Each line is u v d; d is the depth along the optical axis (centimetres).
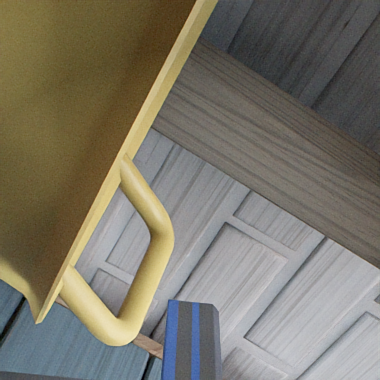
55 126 13.9
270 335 68.9
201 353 18.3
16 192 15.6
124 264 66.6
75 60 13.0
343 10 48.1
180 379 17.1
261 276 64.2
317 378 71.5
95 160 13.9
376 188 46.6
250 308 67.4
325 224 49.0
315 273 63.0
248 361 72.0
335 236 49.5
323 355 69.4
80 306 29.0
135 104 12.7
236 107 44.6
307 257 62.3
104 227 64.1
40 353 60.2
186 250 64.1
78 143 14.0
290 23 49.3
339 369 70.1
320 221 48.9
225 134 45.9
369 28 48.7
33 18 12.7
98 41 12.7
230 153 46.8
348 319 66.1
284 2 48.5
